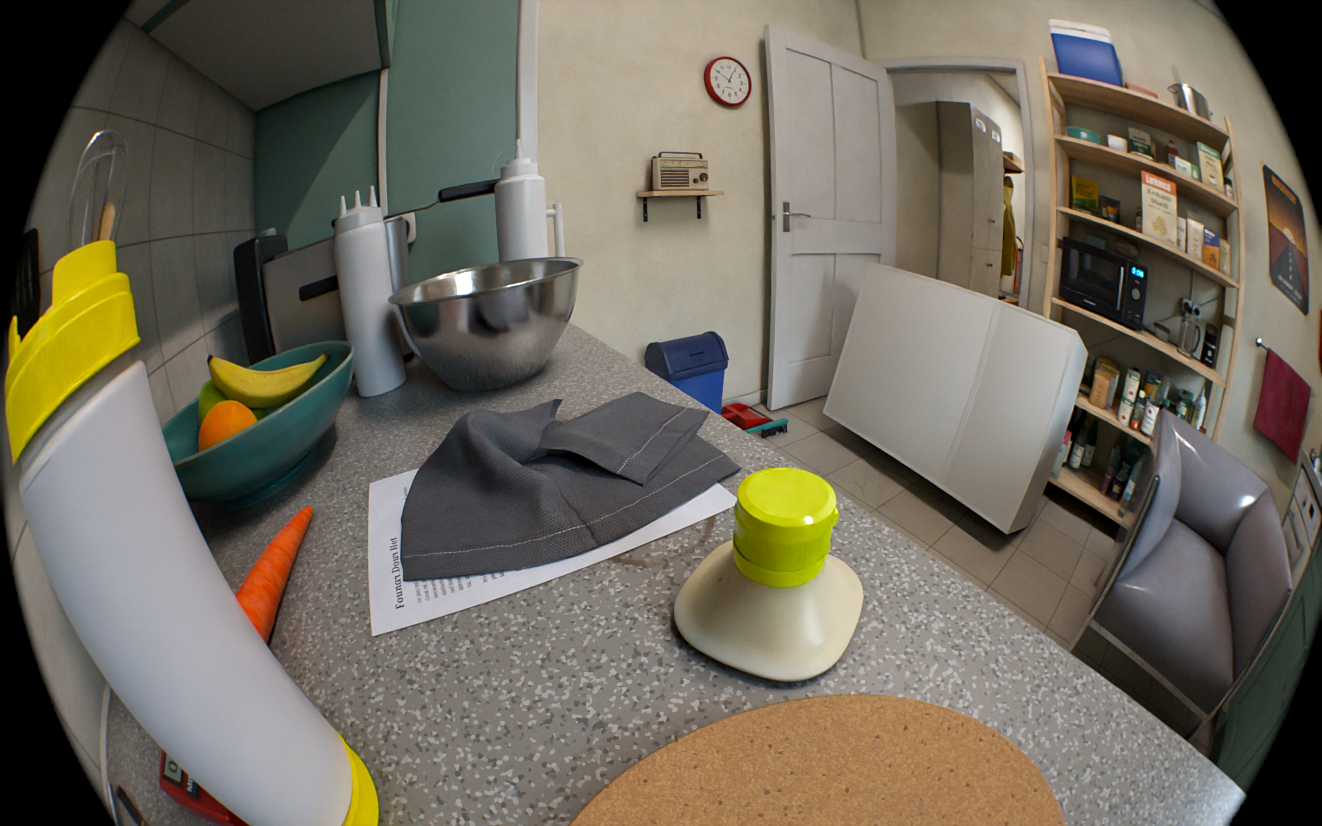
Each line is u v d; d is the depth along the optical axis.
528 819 0.119
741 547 0.191
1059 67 0.938
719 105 1.884
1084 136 1.001
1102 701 0.112
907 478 1.924
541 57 1.413
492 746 0.147
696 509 0.292
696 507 0.294
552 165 1.644
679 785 0.129
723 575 0.207
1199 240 0.629
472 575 0.238
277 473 0.276
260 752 0.058
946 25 1.542
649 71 1.657
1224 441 0.772
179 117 0.177
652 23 1.551
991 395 1.462
